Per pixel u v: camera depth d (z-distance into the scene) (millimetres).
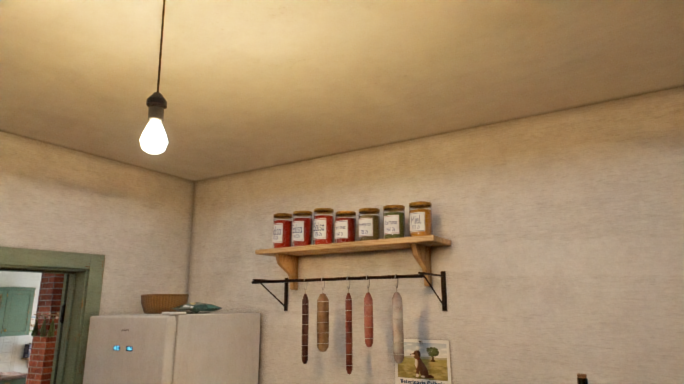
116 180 2949
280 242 2735
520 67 1820
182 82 1930
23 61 1776
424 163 2534
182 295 2784
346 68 1817
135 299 2963
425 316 2385
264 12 1474
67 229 2676
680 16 1519
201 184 3410
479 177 2366
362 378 2504
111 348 2534
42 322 6114
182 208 3332
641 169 2018
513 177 2281
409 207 2396
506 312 2192
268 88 1981
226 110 2202
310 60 1758
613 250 2018
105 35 1603
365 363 2510
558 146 2201
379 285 2546
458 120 2330
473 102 2126
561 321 2071
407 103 2131
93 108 2184
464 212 2374
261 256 3005
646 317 1921
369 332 2214
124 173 2999
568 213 2130
